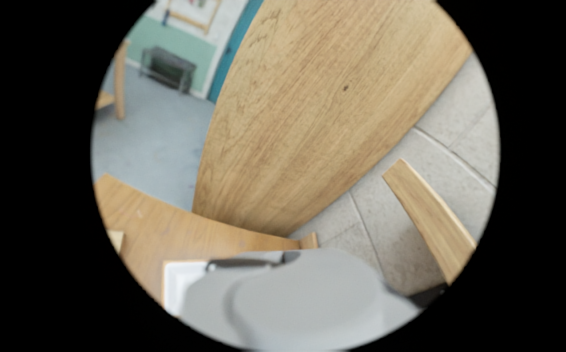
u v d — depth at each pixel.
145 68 1.615
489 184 0.114
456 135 0.178
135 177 0.857
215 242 0.283
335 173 0.322
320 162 0.299
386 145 0.287
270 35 0.163
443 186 0.175
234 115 0.225
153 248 0.193
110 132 0.889
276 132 0.251
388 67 0.194
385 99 0.226
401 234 0.203
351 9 0.146
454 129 0.184
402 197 0.090
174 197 0.989
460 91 0.184
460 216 0.136
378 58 0.186
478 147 0.141
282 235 0.499
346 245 0.290
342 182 0.343
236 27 1.803
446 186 0.170
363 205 0.304
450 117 0.195
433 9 0.132
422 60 0.184
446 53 0.172
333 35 0.167
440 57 0.178
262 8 0.141
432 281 0.125
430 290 0.118
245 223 0.430
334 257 0.057
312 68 0.193
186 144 1.454
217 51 1.921
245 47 0.169
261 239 0.356
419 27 0.153
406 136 0.273
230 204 0.365
